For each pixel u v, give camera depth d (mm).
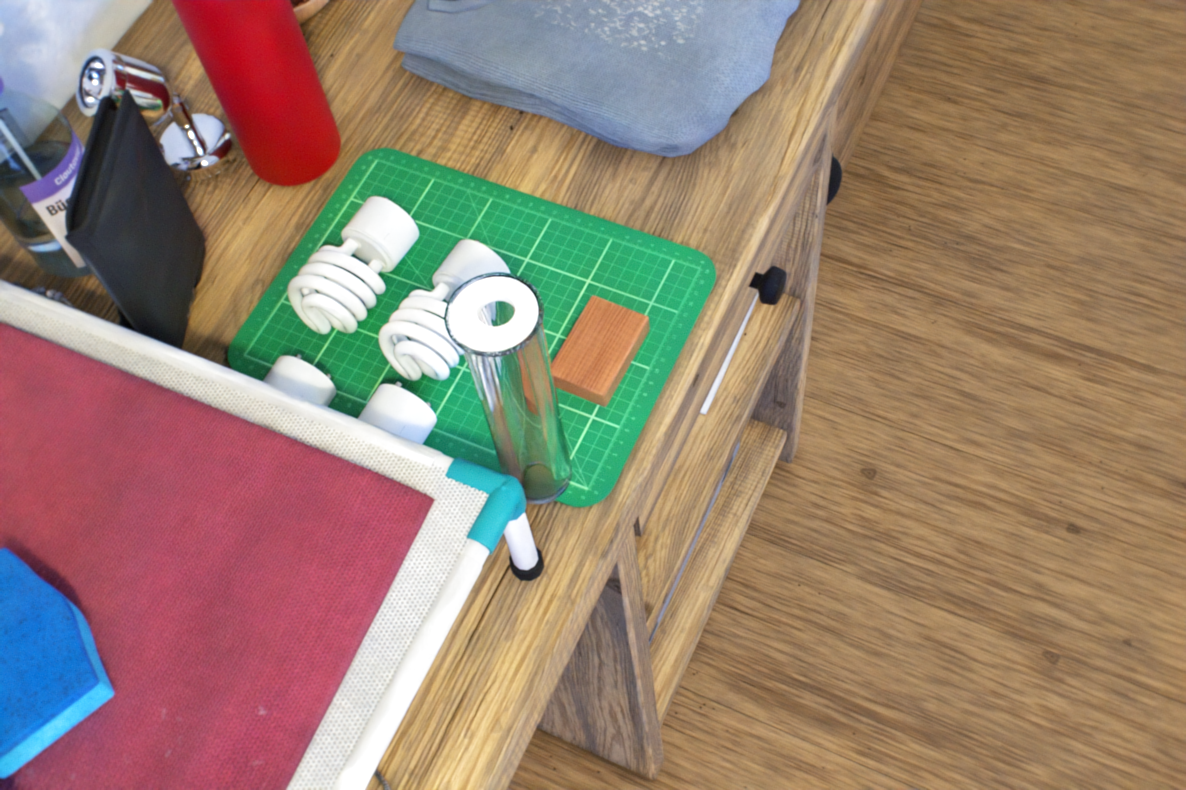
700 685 1711
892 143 2136
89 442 785
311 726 695
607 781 1657
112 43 1121
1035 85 2179
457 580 734
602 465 891
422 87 1075
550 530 873
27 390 806
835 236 2052
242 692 703
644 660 1301
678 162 1021
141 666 714
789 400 1714
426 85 1076
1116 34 2223
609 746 1605
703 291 957
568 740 1677
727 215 993
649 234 985
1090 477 1825
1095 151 2104
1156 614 1724
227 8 872
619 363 909
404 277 978
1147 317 1947
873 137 2145
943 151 2122
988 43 2230
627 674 1310
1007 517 1802
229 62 912
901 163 2115
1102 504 1804
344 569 735
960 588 1756
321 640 716
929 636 1726
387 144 1047
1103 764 1634
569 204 1007
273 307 972
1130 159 2092
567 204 1007
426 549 746
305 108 973
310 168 1017
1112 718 1661
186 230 944
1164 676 1684
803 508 1826
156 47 1114
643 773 1647
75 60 1089
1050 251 2014
